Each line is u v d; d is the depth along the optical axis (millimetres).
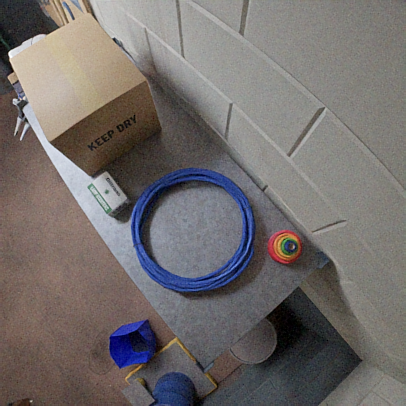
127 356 2139
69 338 2263
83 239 2511
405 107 256
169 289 715
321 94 356
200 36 499
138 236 719
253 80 470
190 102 810
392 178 346
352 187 440
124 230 757
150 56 802
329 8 248
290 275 725
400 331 610
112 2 718
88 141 652
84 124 589
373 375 1009
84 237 2516
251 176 819
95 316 2324
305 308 1473
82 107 579
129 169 805
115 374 2187
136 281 720
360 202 446
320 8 256
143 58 868
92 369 2193
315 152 467
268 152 620
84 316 2321
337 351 1381
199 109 791
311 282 1030
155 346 2098
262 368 1879
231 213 770
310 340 1740
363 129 333
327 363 1351
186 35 538
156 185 758
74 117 572
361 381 1033
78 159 686
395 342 679
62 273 2422
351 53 268
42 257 2459
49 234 2520
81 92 590
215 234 754
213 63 539
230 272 688
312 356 1535
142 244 717
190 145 825
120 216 767
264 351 1728
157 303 705
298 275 724
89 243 2501
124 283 2408
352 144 372
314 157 480
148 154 817
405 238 394
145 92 634
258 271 728
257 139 621
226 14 389
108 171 803
